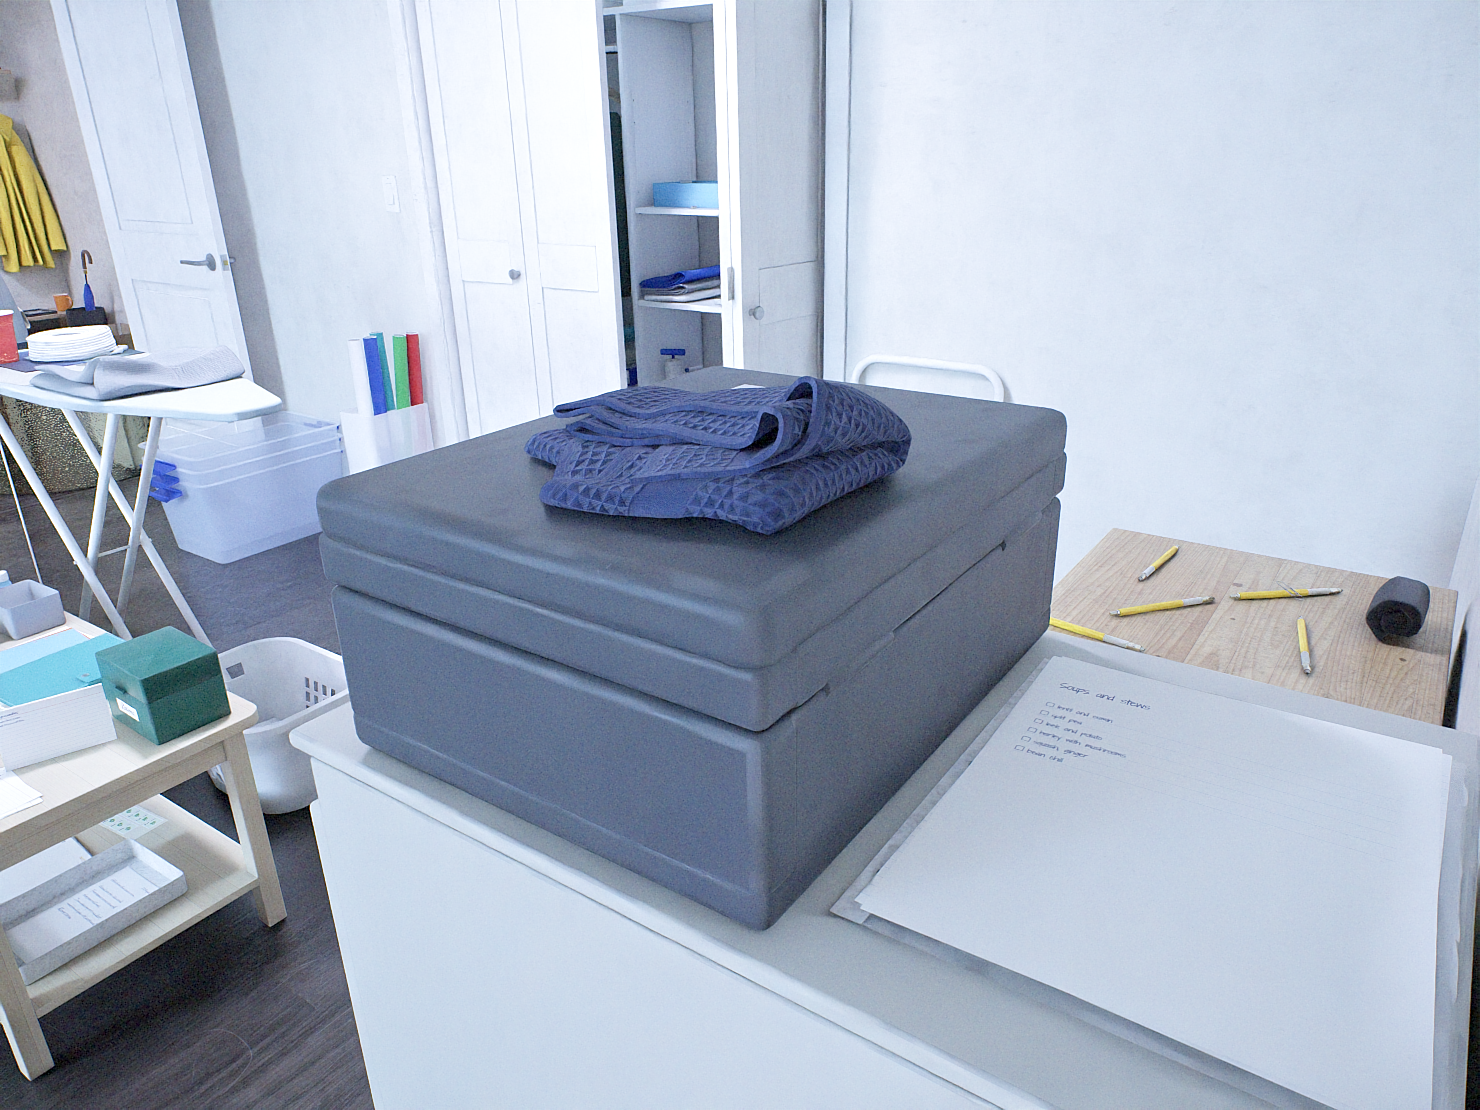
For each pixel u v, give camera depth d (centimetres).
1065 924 44.4
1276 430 207.8
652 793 45.4
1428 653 114.5
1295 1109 36.8
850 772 48.2
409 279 344.8
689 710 43.0
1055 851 48.9
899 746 52.6
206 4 359.2
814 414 45.0
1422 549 199.7
